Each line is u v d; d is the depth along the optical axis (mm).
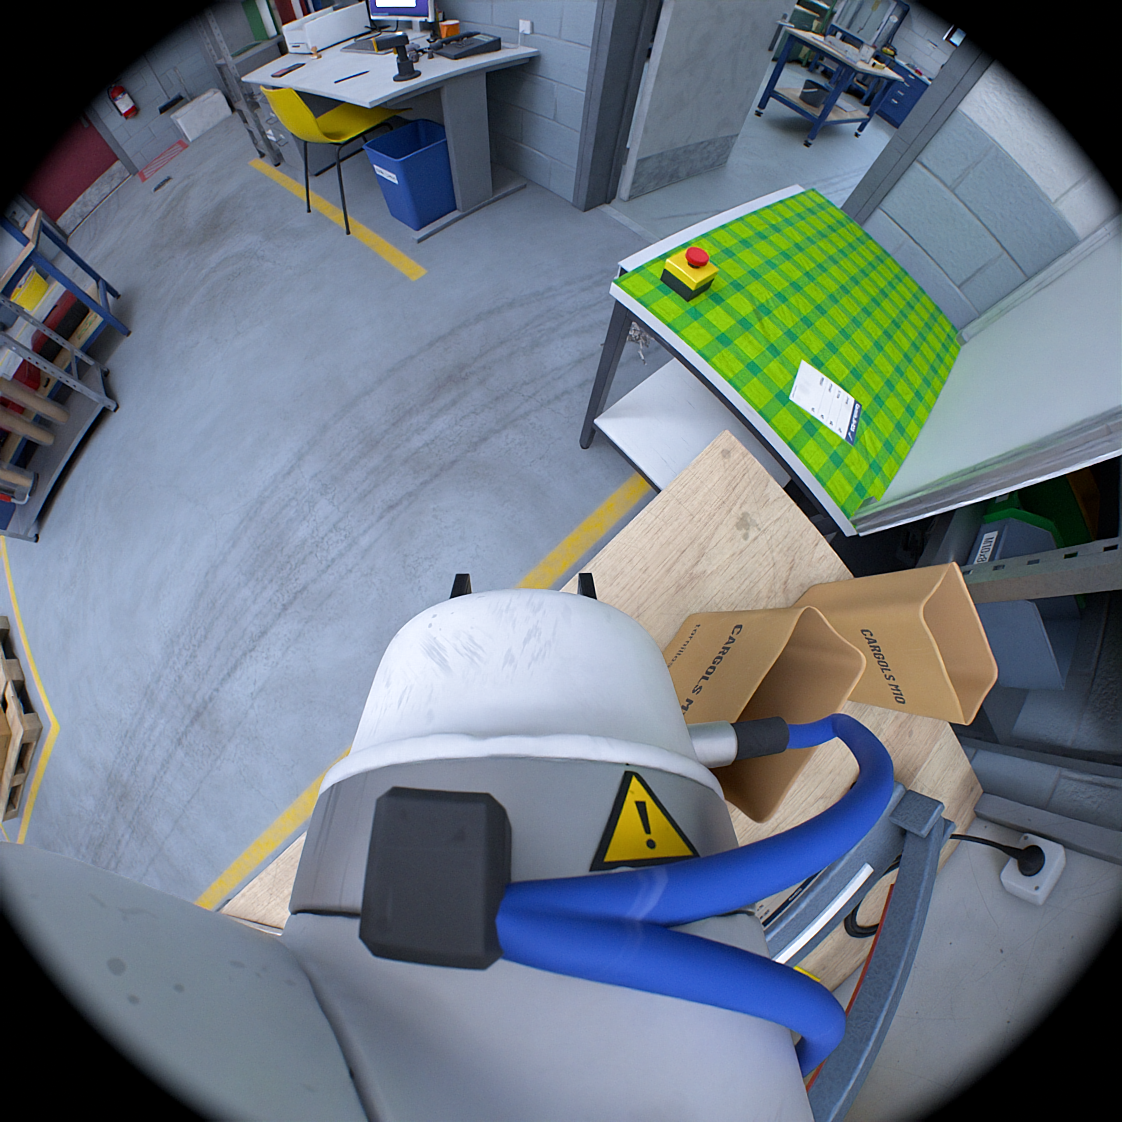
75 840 912
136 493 1207
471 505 1306
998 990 144
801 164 1786
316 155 1356
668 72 856
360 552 1261
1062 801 271
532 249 1464
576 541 1315
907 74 1542
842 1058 129
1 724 770
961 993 184
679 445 1140
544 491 1328
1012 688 443
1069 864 186
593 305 1440
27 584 1069
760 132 1819
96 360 1258
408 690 74
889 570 833
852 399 633
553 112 1089
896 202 629
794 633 255
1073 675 379
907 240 694
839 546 828
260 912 312
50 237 626
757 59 889
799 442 609
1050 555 248
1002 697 439
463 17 739
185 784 1082
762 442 665
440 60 760
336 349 1346
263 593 1215
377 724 70
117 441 1223
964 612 232
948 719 225
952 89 252
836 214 730
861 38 1483
